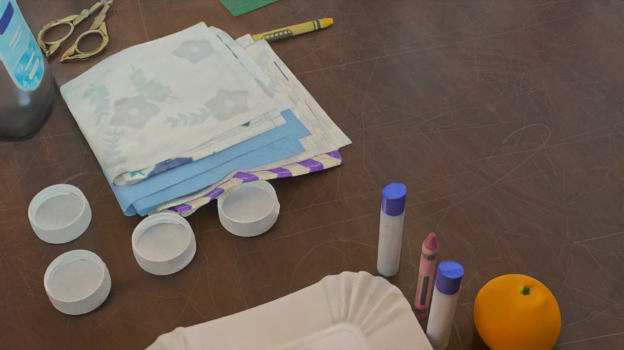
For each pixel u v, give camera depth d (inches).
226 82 24.34
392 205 18.11
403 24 26.66
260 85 24.33
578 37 25.85
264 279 20.60
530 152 22.84
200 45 25.39
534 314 17.40
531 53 25.47
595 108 23.81
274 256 21.03
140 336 19.71
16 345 19.71
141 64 24.70
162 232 21.41
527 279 18.06
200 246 21.35
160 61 24.82
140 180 21.91
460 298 19.93
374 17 26.96
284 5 27.61
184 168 22.34
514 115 23.79
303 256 20.99
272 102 23.70
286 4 27.64
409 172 22.60
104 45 26.50
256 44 25.51
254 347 19.25
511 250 20.75
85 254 20.75
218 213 22.03
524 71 24.96
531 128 23.42
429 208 21.76
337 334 19.46
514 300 17.59
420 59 25.53
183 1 28.05
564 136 23.16
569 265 20.36
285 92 24.44
